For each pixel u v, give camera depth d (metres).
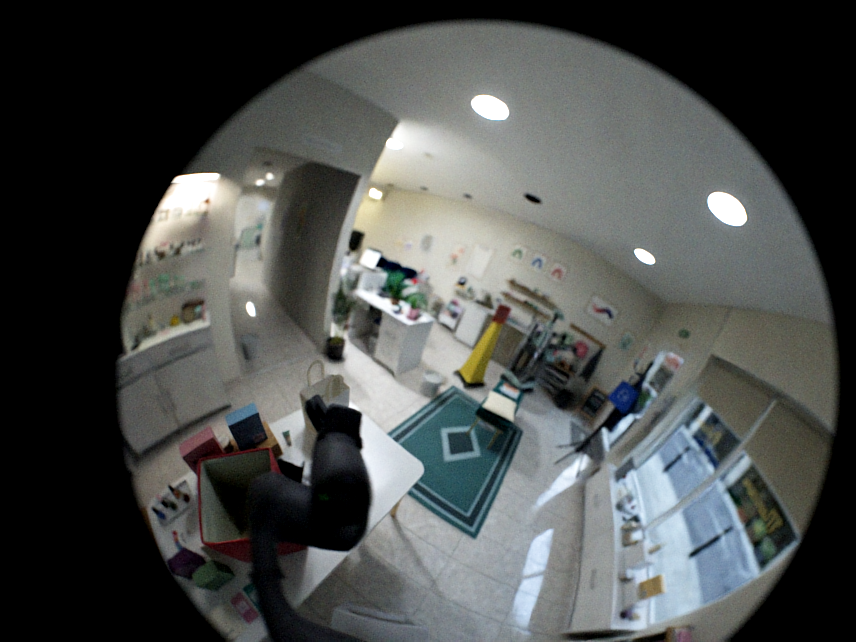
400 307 2.446
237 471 0.342
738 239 0.472
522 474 2.154
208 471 0.247
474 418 2.613
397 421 2.046
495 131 0.987
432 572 1.029
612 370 3.836
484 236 3.906
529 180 1.758
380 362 2.687
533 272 3.828
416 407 2.337
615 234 1.977
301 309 2.273
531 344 3.318
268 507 0.141
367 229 4.909
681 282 1.784
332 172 1.329
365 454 0.862
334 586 0.667
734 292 0.941
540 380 4.352
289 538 0.148
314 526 0.175
